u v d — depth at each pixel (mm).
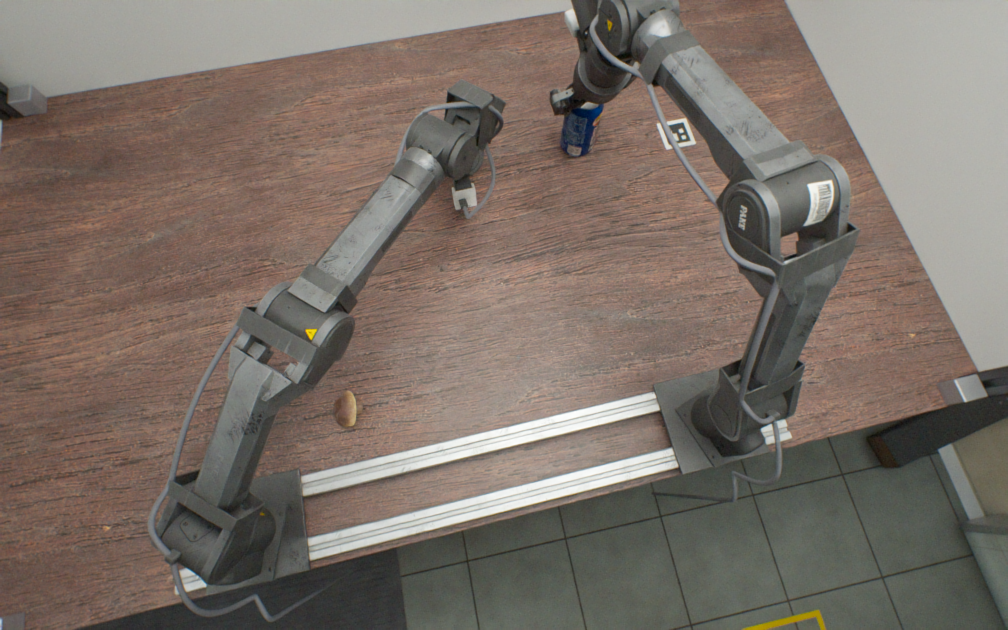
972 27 709
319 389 781
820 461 1559
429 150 584
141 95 940
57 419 760
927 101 795
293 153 908
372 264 555
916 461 1565
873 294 846
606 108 951
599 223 877
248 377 488
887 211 895
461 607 1420
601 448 762
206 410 768
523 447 760
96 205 870
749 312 832
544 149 921
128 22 842
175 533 542
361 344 804
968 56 723
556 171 907
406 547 1464
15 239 848
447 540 1472
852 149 933
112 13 822
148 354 793
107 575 698
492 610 1419
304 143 915
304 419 767
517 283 840
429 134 592
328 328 504
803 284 436
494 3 968
